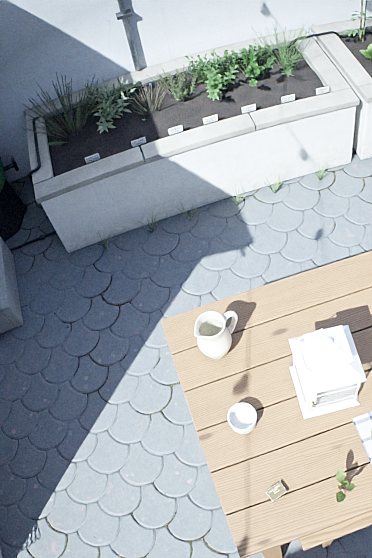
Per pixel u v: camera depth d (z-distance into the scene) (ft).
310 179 10.471
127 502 8.325
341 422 6.078
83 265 9.983
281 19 9.714
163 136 9.151
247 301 6.688
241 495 5.832
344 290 6.684
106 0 8.130
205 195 10.092
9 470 8.586
